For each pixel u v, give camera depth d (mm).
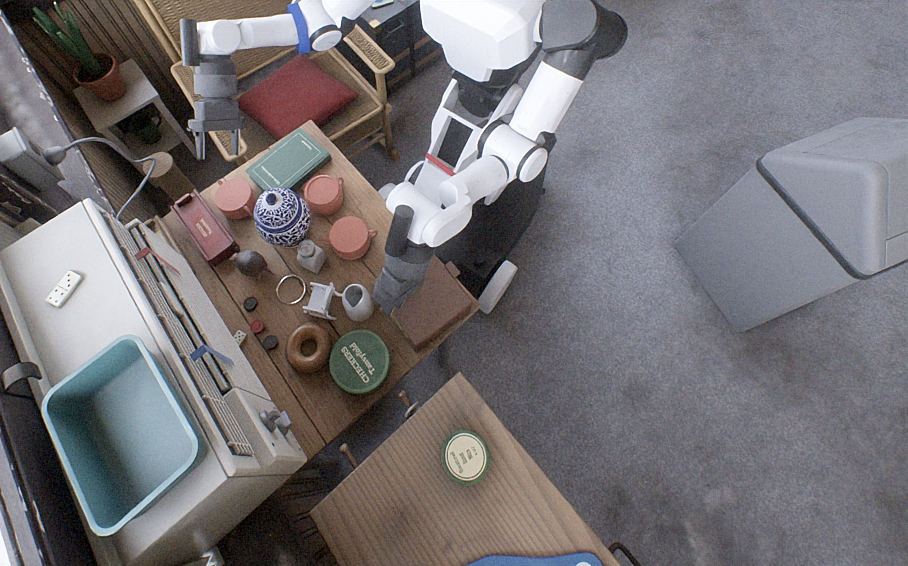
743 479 1565
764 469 1576
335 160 1377
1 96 1326
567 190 2112
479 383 1747
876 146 1242
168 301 775
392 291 970
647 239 1983
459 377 984
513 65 1065
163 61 2161
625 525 1522
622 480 1581
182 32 1033
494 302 1754
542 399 1711
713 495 1549
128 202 1137
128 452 598
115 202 1534
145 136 2106
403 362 1099
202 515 619
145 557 573
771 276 1531
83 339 673
